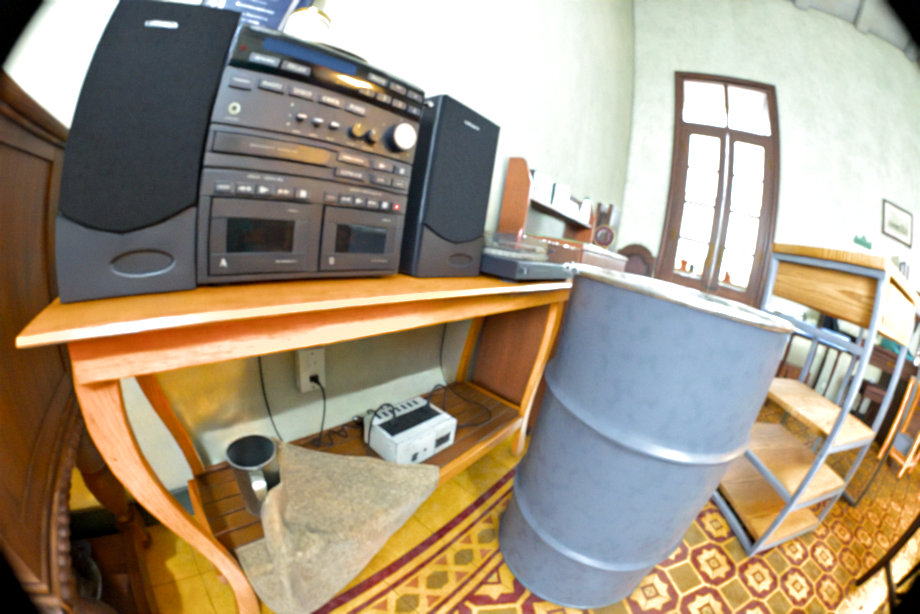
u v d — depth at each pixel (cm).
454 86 81.8
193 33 13.9
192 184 21.0
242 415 60.3
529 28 98.1
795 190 156.0
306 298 28.7
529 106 114.2
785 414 85.0
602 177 207.9
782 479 53.4
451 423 75.7
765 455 66.9
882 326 28.6
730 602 36.3
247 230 30.0
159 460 42.9
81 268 13.4
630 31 209.6
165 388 44.2
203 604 28.1
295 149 28.1
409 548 62.1
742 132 178.9
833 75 83.6
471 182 52.4
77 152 9.6
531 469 58.9
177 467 46.7
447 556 61.4
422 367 108.7
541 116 123.3
